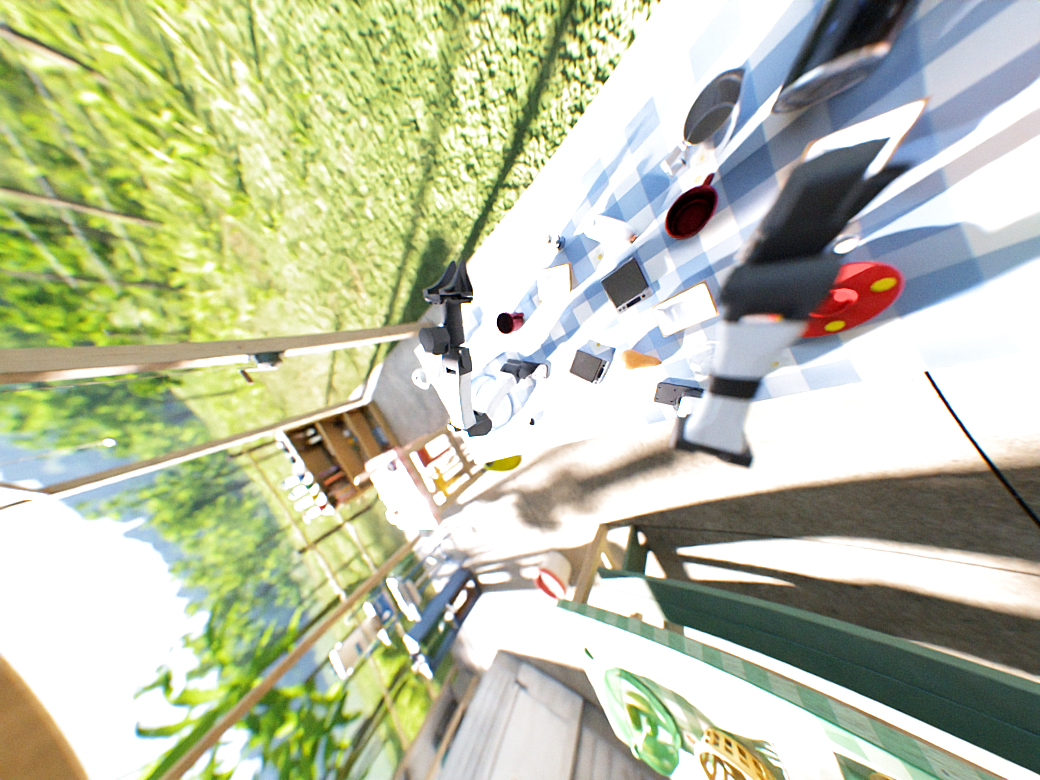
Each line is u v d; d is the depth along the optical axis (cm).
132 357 120.9
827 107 52.6
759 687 102.0
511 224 163.9
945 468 111.3
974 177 49.4
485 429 82.7
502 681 381.0
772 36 53.7
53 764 217.0
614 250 74.7
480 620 431.7
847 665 113.0
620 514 197.6
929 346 55.5
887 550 127.9
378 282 266.7
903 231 52.7
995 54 47.1
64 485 235.7
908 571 127.6
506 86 144.7
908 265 53.5
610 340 84.0
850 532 130.9
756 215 59.2
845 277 54.9
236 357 140.8
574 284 84.1
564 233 80.5
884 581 132.6
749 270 30.7
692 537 172.2
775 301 29.7
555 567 242.9
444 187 185.0
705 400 36.9
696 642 116.6
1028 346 52.3
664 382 79.6
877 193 35.3
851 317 56.2
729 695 109.9
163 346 126.4
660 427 157.2
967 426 105.7
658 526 183.0
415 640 322.9
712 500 156.5
